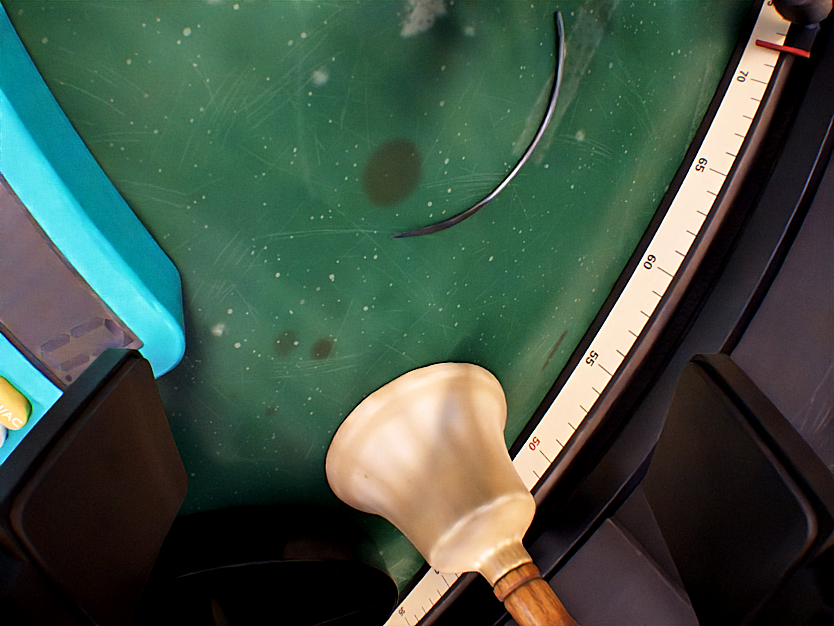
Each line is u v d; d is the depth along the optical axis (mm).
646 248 197
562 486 221
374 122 120
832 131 137
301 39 100
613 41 141
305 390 154
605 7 132
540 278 181
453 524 144
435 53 117
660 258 191
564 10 127
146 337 87
